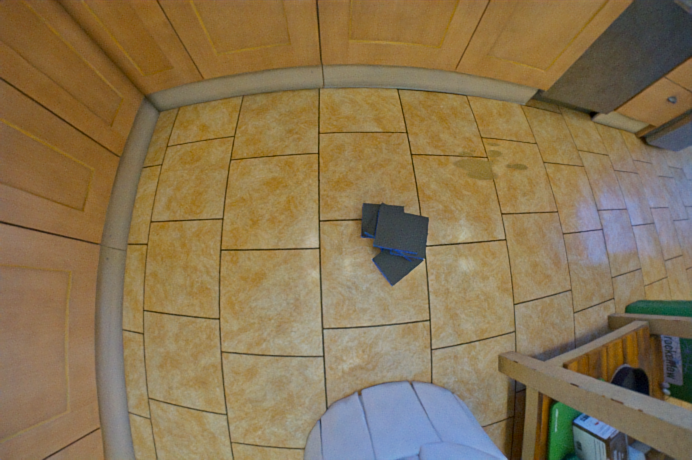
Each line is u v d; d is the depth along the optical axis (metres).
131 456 0.453
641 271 0.681
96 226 0.518
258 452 0.518
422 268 0.691
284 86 0.842
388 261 0.644
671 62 0.419
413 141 0.809
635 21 0.353
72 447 0.281
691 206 0.804
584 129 0.891
